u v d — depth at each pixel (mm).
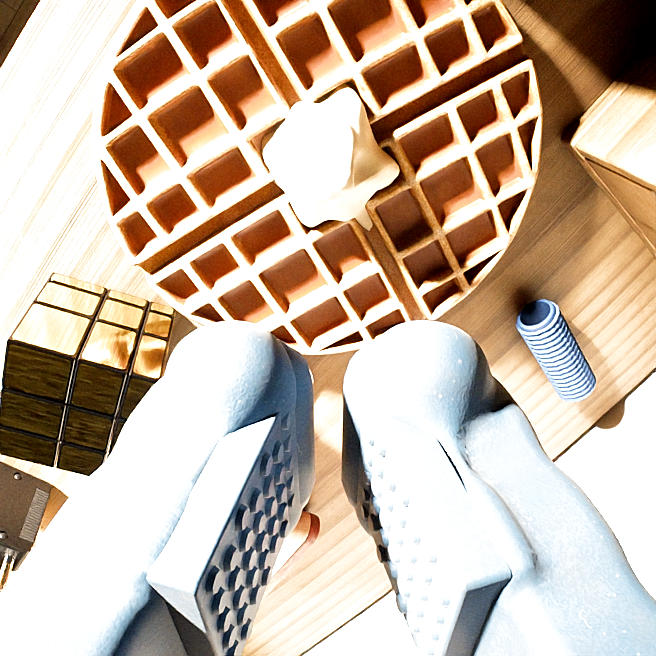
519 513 59
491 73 203
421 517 60
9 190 206
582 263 265
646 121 191
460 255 240
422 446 66
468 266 237
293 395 73
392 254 230
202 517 57
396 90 200
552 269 264
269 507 70
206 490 60
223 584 57
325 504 323
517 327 267
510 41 192
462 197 226
